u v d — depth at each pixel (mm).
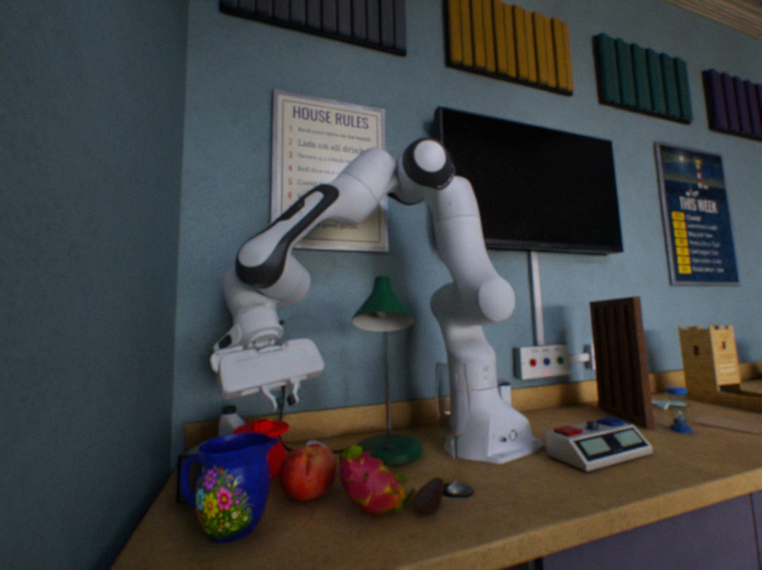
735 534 643
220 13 965
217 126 927
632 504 541
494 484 618
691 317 1462
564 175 1222
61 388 381
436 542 460
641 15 1589
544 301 1216
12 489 310
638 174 1457
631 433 738
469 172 1090
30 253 330
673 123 1575
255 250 635
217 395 853
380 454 722
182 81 878
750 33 1868
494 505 547
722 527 634
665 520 591
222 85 944
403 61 1142
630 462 692
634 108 1474
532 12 1326
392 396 998
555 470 666
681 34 1674
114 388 510
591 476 636
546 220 1171
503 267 1175
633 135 1476
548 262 1242
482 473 664
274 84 991
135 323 587
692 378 1183
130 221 562
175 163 823
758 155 1772
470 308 740
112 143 496
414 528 492
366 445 769
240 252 644
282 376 660
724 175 1631
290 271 683
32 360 334
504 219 1113
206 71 934
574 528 499
